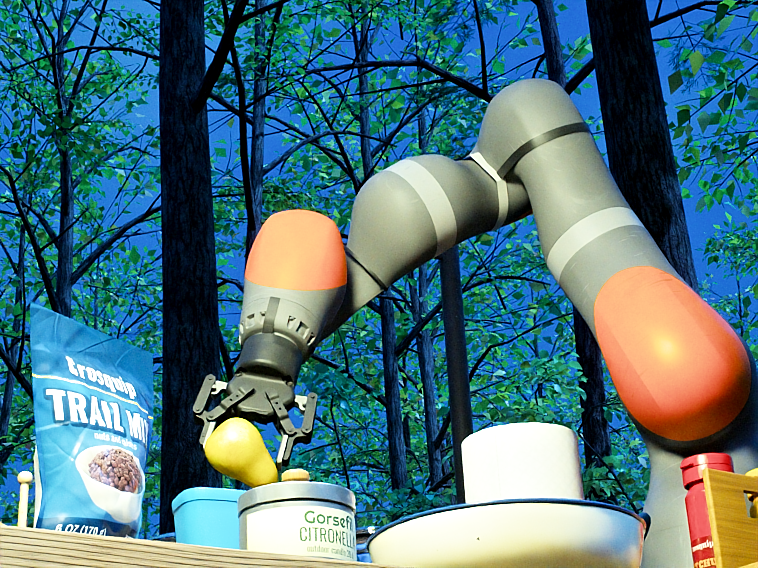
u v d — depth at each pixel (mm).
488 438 1522
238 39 16111
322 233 1859
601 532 1230
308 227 1860
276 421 1751
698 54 19341
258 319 1786
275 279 1814
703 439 1777
